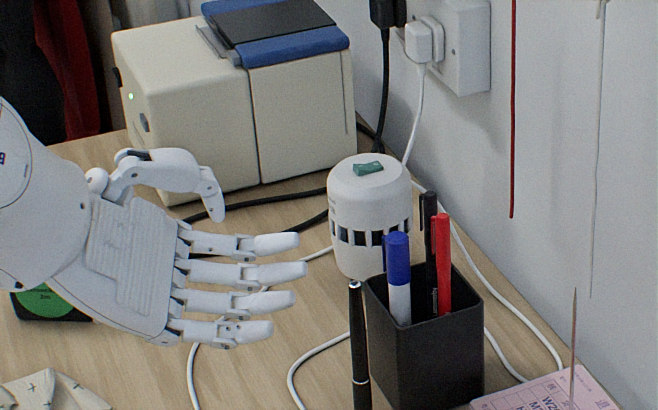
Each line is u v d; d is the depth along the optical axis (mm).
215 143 1228
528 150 1077
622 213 950
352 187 1056
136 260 729
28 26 1395
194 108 1200
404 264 933
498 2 1060
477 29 1079
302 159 1282
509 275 1183
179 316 763
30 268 663
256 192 1272
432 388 960
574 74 966
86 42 1491
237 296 780
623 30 883
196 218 1224
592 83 943
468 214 1242
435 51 1102
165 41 1270
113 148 1356
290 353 1046
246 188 1279
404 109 1339
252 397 998
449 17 1079
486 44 1090
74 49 1479
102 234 711
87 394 1001
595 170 914
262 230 1210
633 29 871
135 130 1294
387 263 935
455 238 1128
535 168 1072
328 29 1257
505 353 1042
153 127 1192
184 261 777
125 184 733
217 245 789
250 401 994
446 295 941
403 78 1319
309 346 1053
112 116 1577
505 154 1123
